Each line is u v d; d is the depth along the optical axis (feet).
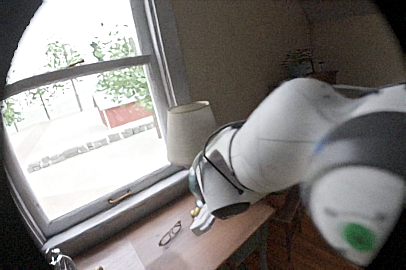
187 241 2.290
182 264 1.986
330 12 4.961
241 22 3.708
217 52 3.427
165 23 2.640
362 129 0.283
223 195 1.385
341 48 5.286
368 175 0.249
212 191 1.422
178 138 2.244
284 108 0.582
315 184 0.343
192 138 2.203
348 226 0.270
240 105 4.068
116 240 2.439
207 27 3.195
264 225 2.579
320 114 0.529
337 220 0.291
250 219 2.462
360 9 4.328
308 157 0.589
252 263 4.244
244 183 0.885
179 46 2.850
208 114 2.308
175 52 2.823
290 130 0.572
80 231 2.240
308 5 5.083
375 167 0.240
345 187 0.277
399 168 0.211
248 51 3.972
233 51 3.686
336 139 0.317
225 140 1.059
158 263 2.033
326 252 4.049
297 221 4.479
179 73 2.925
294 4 4.969
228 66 3.660
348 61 5.265
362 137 0.269
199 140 2.215
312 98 0.548
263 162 0.698
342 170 0.288
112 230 2.582
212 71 3.420
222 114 3.755
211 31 3.264
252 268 4.121
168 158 2.439
